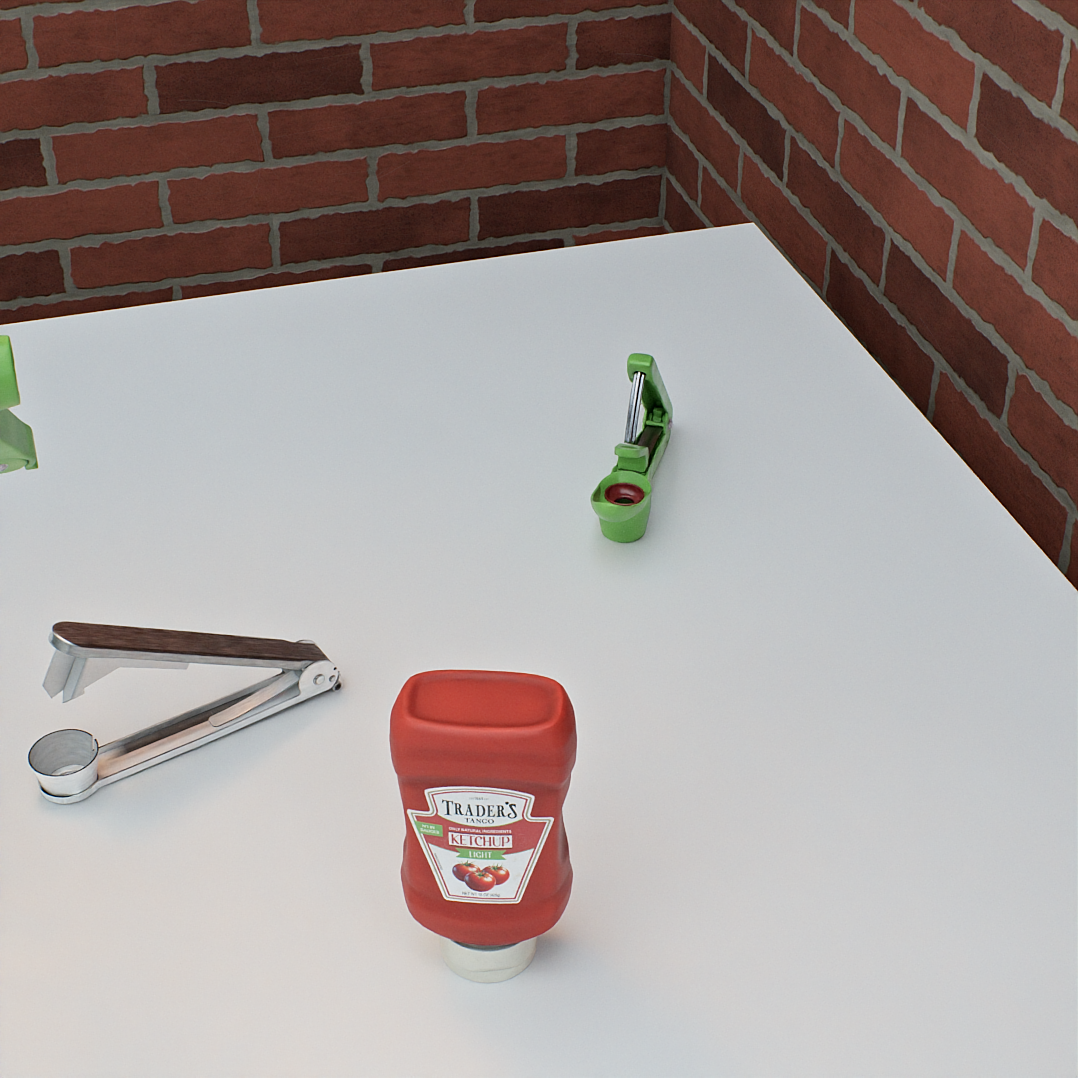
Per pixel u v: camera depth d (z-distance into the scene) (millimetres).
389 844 988
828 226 1648
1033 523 1367
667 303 1476
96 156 1884
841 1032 884
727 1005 898
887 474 1275
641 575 1182
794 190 1711
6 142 1850
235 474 1279
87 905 953
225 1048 878
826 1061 870
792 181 1713
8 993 905
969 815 1004
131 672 1106
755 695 1086
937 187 1430
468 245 2056
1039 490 1350
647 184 2072
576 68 1969
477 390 1369
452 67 1931
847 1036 882
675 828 997
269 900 956
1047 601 1158
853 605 1156
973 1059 870
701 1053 874
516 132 1993
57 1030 887
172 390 1371
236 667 1109
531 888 872
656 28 1967
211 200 1945
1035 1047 876
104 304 1980
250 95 1890
